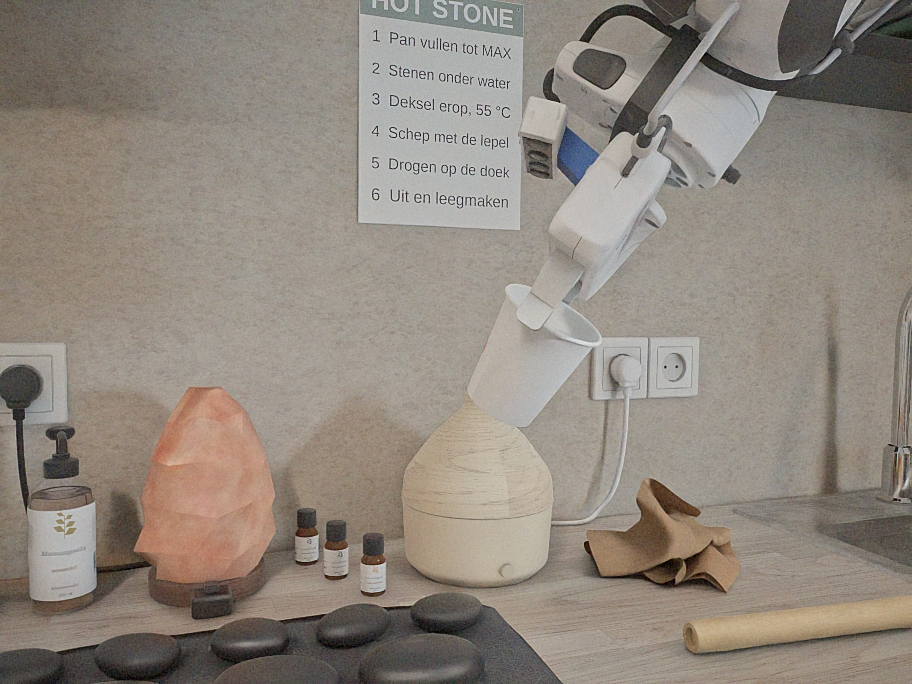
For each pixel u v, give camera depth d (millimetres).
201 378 844
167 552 708
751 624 633
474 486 750
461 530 752
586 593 758
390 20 889
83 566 700
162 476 709
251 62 841
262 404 869
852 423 1186
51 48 773
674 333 1060
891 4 442
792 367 1137
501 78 942
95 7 785
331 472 902
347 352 899
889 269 1193
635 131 473
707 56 447
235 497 716
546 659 619
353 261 895
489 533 750
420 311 928
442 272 935
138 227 812
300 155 866
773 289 1115
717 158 471
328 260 885
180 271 829
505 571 754
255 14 840
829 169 1138
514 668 586
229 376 854
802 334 1140
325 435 897
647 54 491
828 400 1166
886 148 1175
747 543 919
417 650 536
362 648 607
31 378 757
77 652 593
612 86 476
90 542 707
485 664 588
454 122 924
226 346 851
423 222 919
